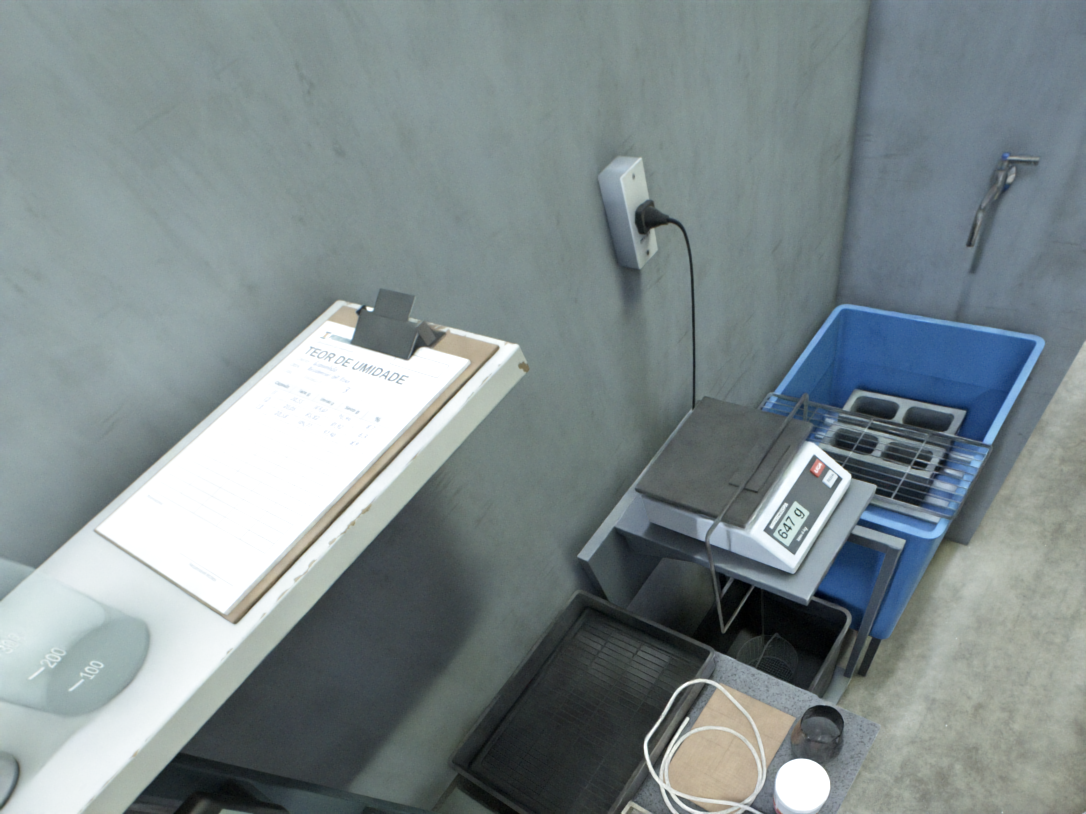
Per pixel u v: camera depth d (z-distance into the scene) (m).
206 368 0.404
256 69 0.358
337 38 0.384
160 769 0.306
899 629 1.800
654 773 0.754
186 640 0.319
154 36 0.318
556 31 0.508
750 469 0.748
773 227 0.978
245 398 0.406
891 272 1.262
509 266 0.574
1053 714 1.602
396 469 0.349
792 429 0.770
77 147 0.312
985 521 1.911
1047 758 1.555
